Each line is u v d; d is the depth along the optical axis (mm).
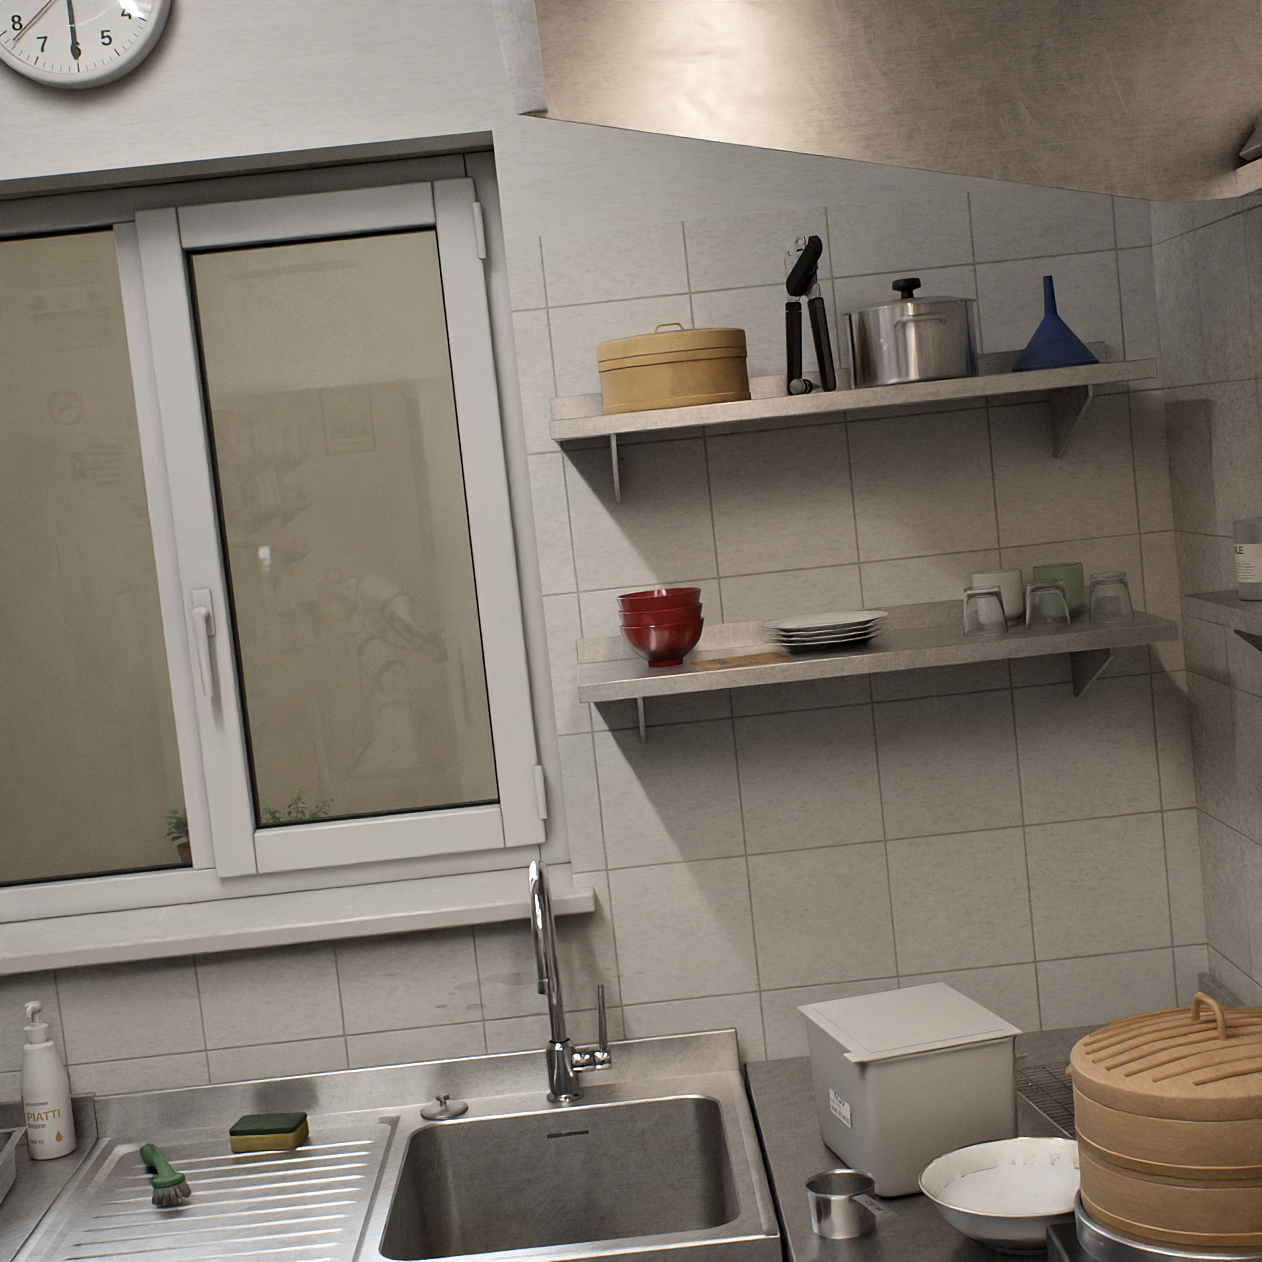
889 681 2880
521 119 2800
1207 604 2263
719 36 2204
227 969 2897
